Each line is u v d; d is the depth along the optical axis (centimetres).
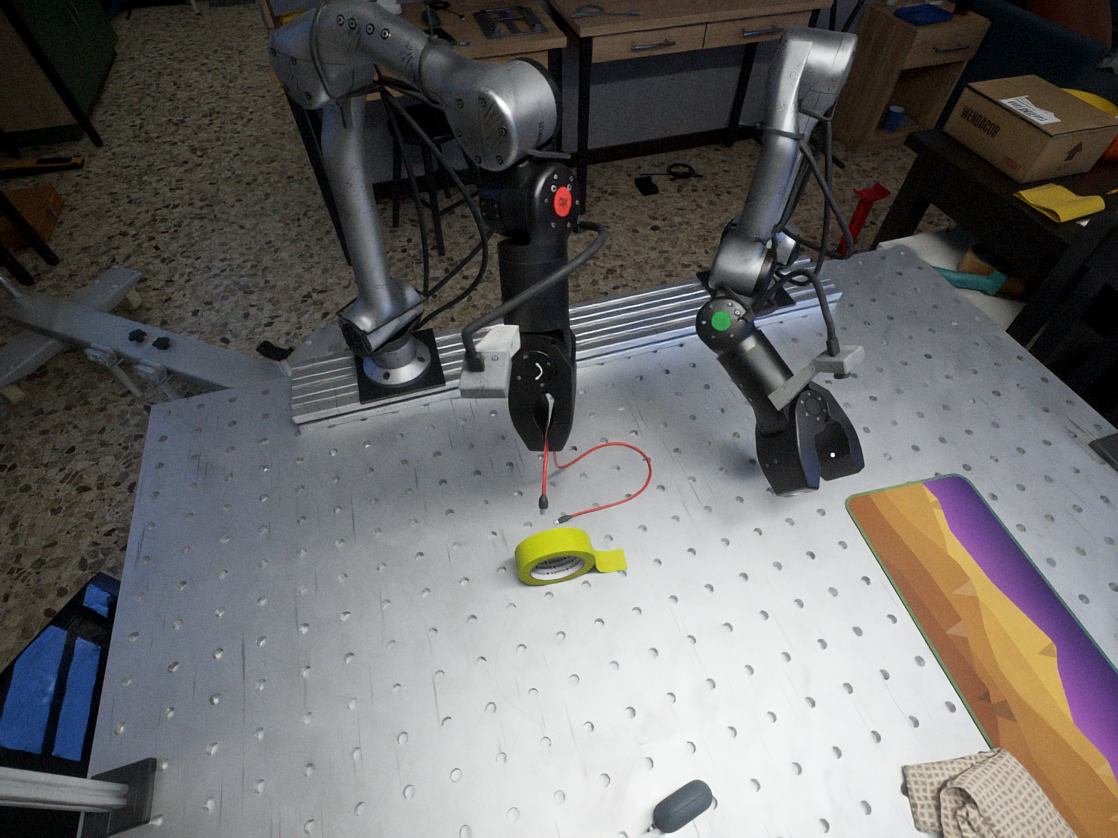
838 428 69.0
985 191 124.3
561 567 72.6
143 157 282.7
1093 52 218.0
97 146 289.0
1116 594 72.2
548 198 46.4
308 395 87.4
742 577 74.8
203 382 166.9
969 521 78.3
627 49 203.2
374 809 58.3
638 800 58.8
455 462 84.6
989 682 65.5
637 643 68.5
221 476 83.1
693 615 70.6
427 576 73.7
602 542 76.6
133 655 67.6
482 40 183.5
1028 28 234.8
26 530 157.0
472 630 69.4
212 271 227.1
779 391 66.2
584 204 247.3
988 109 127.4
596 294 218.4
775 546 76.3
